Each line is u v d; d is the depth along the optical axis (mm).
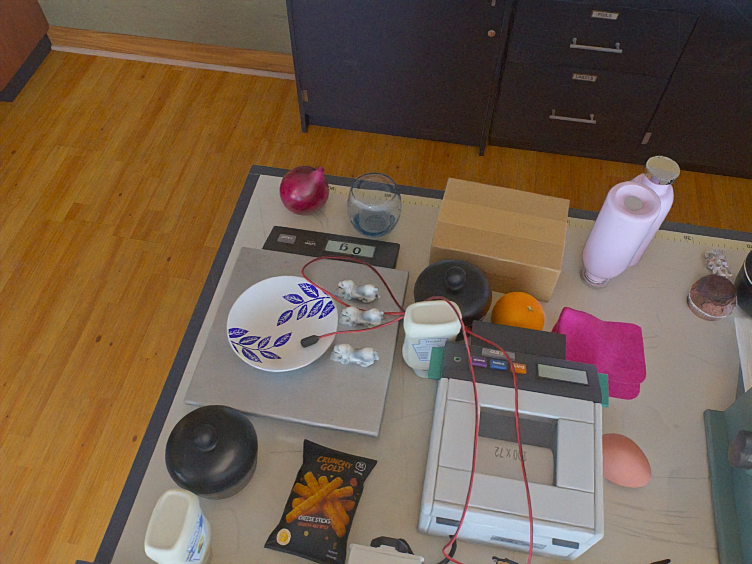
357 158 2403
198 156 2403
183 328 1991
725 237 1060
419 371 902
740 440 624
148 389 1876
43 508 1686
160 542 650
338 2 1991
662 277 1014
